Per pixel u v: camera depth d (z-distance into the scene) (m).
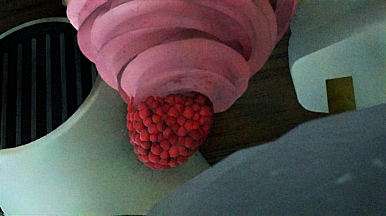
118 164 0.254
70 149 0.241
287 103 0.314
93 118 0.241
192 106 0.194
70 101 0.274
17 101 0.257
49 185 0.248
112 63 0.202
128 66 0.195
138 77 0.195
